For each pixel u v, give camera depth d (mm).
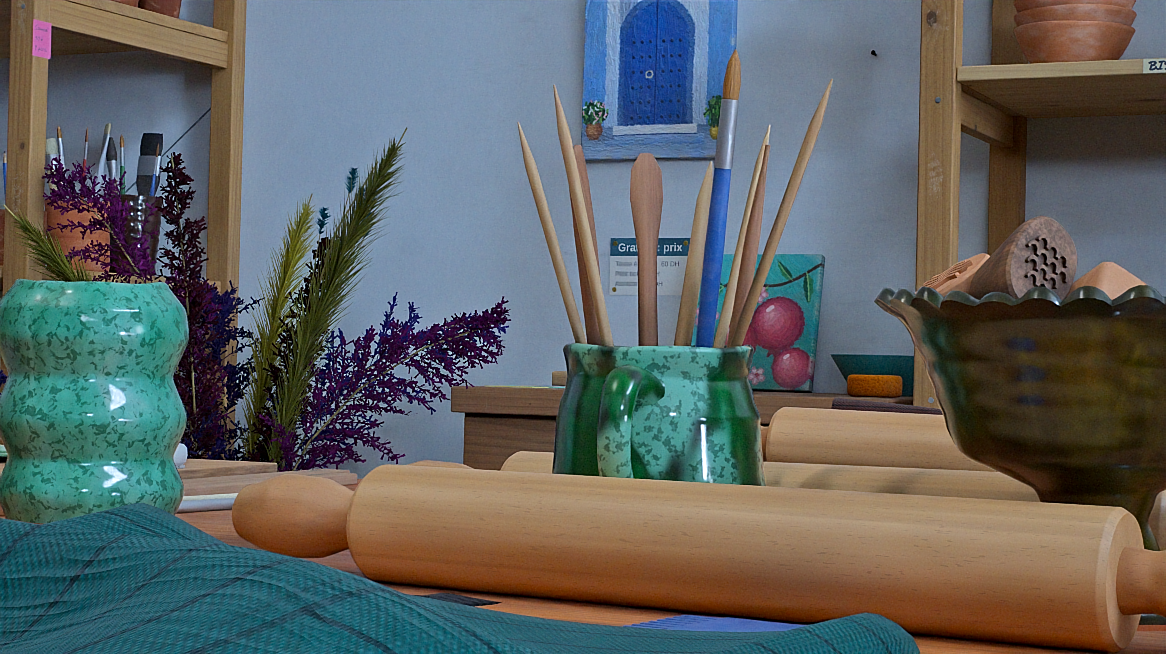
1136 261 2682
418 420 3147
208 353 2995
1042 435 746
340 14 3230
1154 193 2674
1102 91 2459
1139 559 680
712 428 841
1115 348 725
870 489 918
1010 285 737
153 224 3226
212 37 3236
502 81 3100
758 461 861
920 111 2418
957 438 787
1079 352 729
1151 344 724
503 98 3099
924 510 713
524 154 888
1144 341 723
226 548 437
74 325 925
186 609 394
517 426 2642
